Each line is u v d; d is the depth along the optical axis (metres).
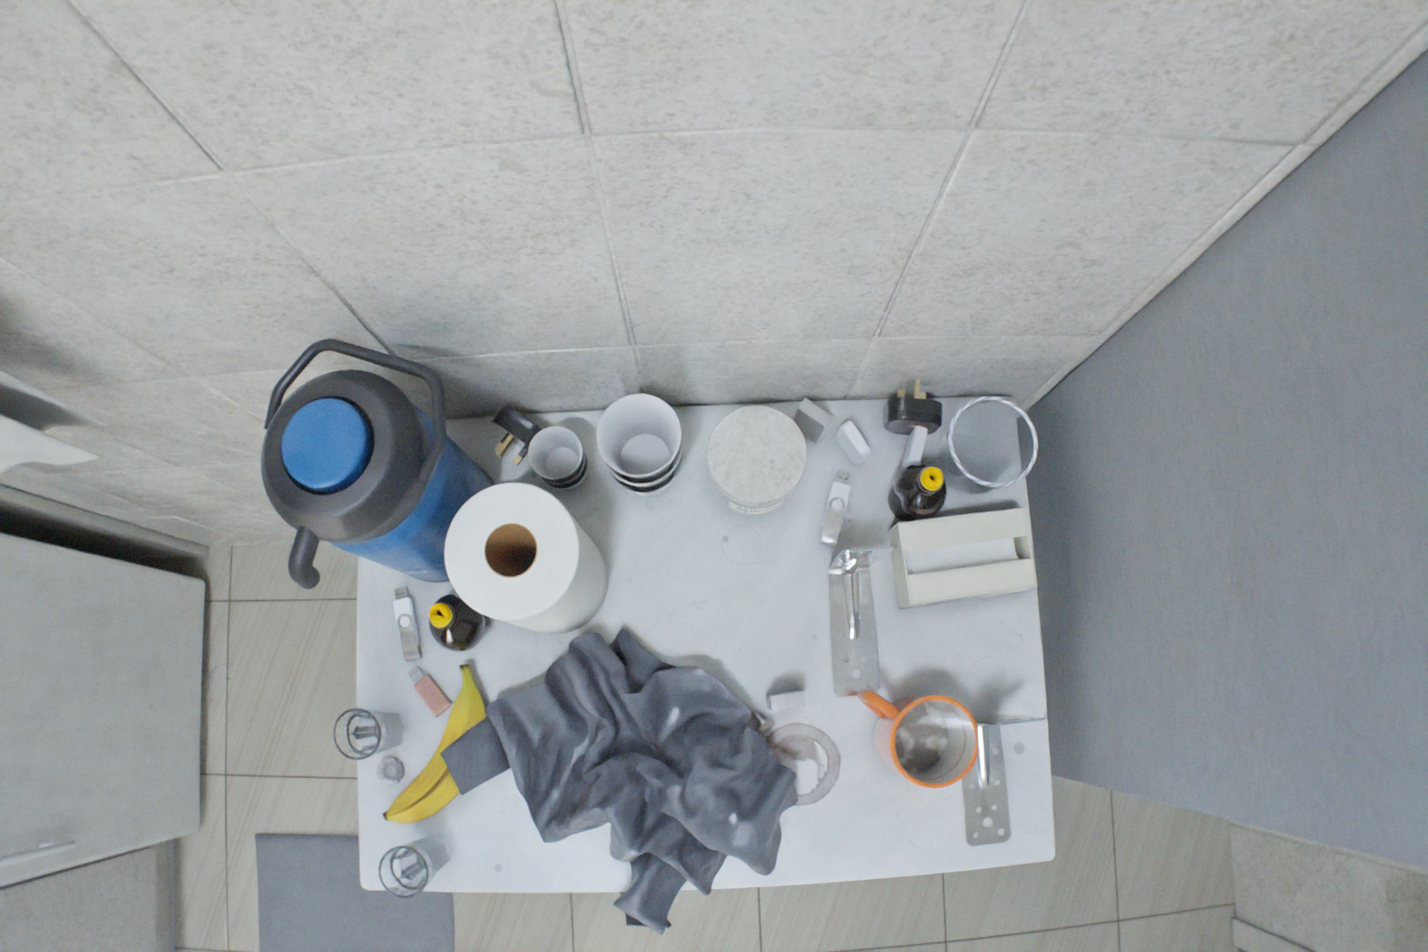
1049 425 0.893
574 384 0.823
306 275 0.568
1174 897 1.473
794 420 0.862
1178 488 0.634
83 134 0.389
